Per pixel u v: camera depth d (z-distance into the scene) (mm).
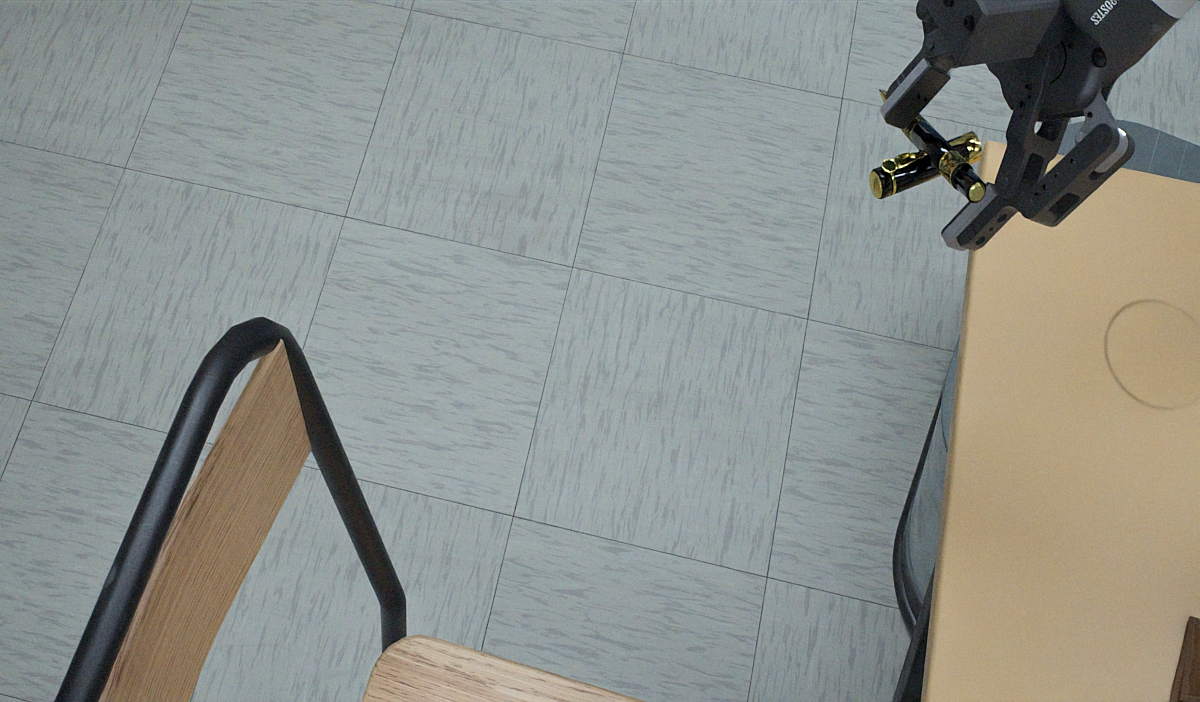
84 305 2028
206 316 2021
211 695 1798
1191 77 2197
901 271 2054
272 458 1109
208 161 2128
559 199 2103
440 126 2155
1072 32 842
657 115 2165
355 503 1226
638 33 2229
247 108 2168
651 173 2122
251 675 1809
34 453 1934
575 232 2079
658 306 2029
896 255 2065
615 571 1867
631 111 2168
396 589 1328
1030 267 1133
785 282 2046
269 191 2107
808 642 1829
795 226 2085
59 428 1949
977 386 1090
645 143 2144
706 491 1914
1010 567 1030
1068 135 1772
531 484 1917
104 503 1904
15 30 2228
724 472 1925
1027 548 1036
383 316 2022
